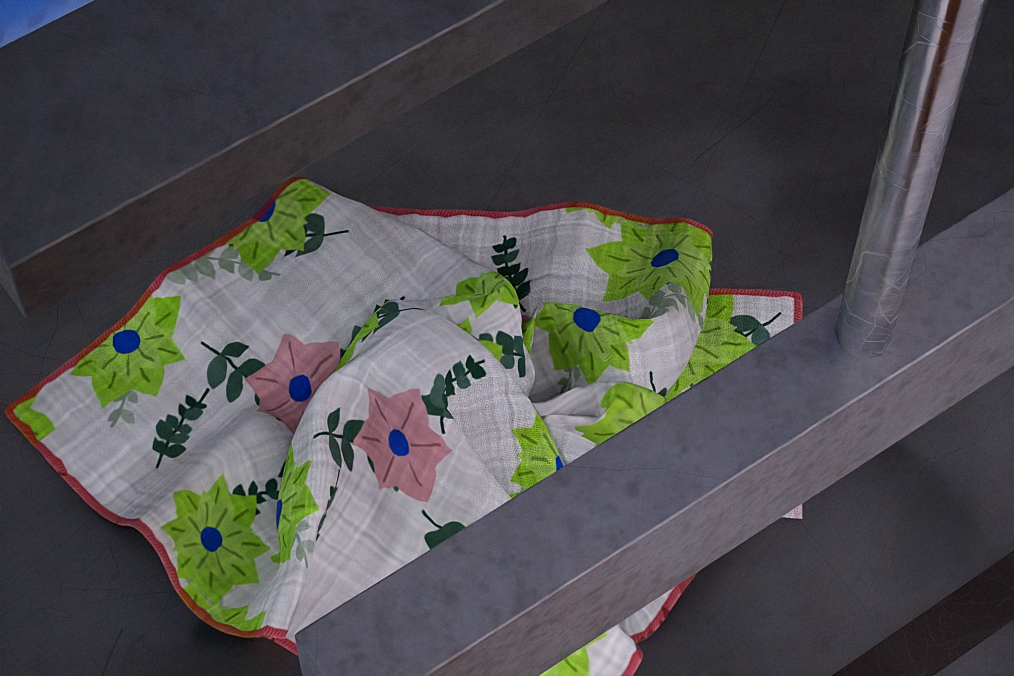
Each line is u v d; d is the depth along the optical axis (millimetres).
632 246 1059
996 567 979
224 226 1072
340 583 974
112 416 1016
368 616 598
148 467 1003
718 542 651
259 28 592
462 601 600
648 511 614
